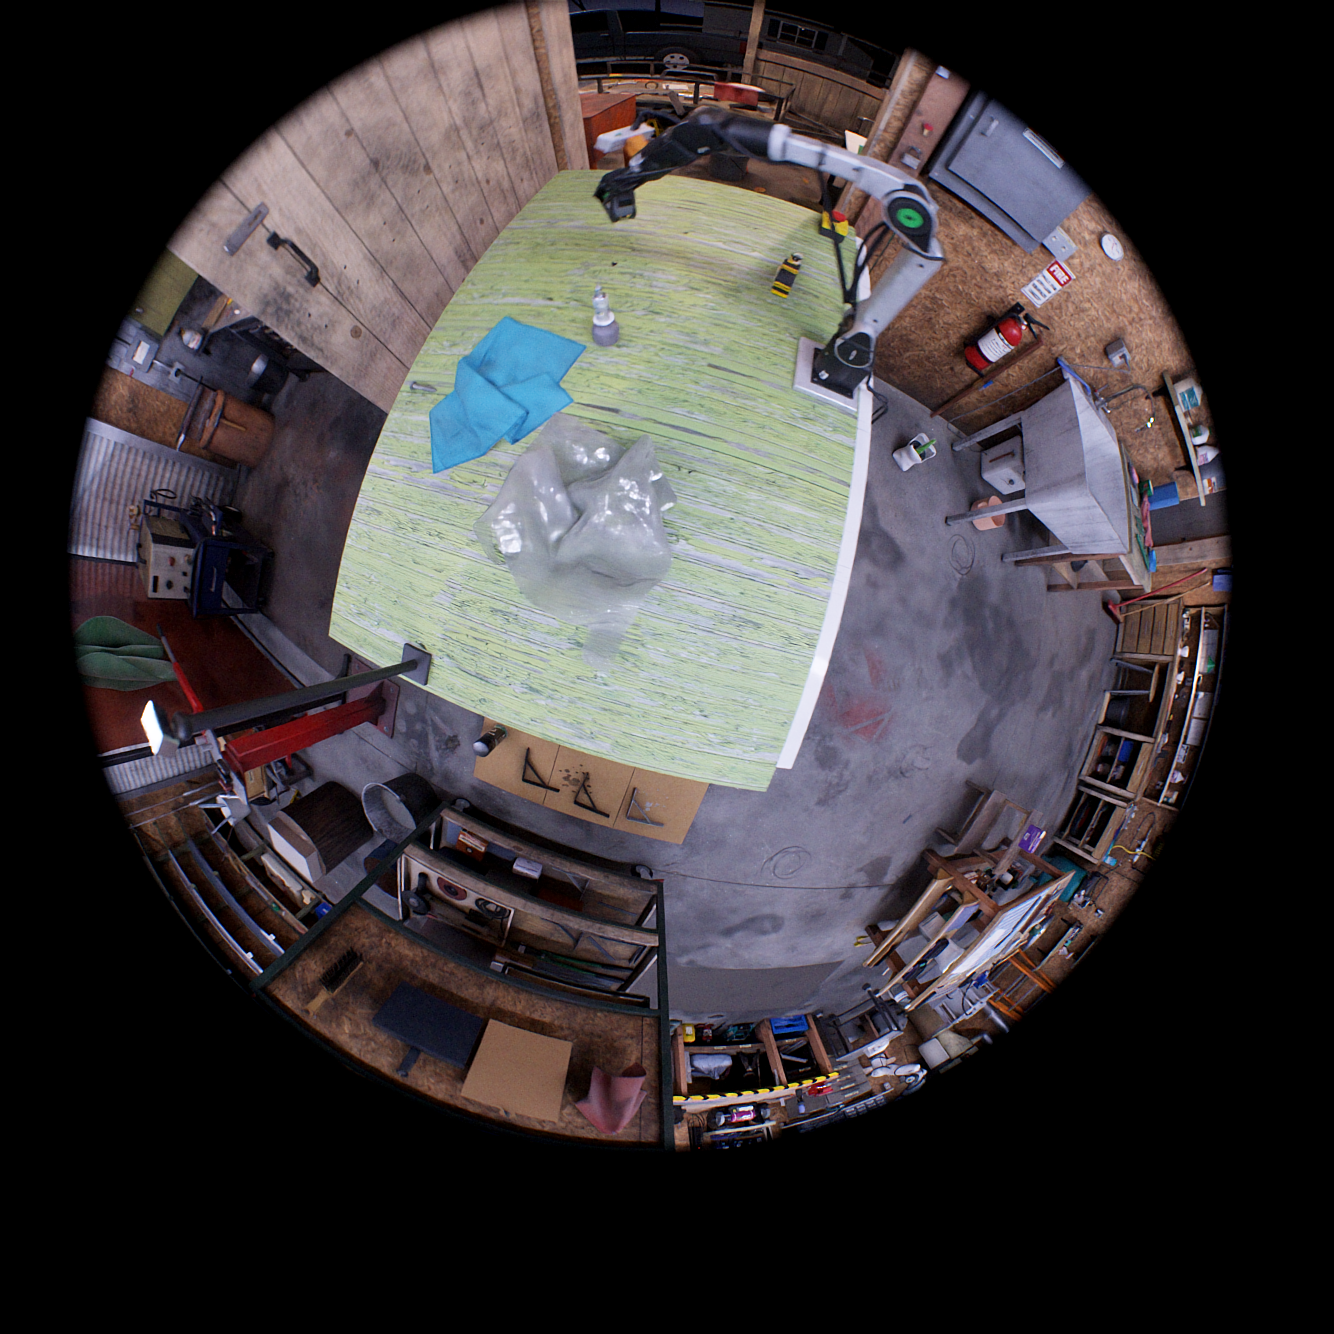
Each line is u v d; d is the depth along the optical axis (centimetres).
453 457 60.9
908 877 129.0
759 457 60.9
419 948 48.3
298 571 139.8
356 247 39.2
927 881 128.2
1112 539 57.9
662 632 59.3
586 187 66.2
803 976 123.7
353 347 56.7
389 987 28.9
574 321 62.7
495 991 45.0
